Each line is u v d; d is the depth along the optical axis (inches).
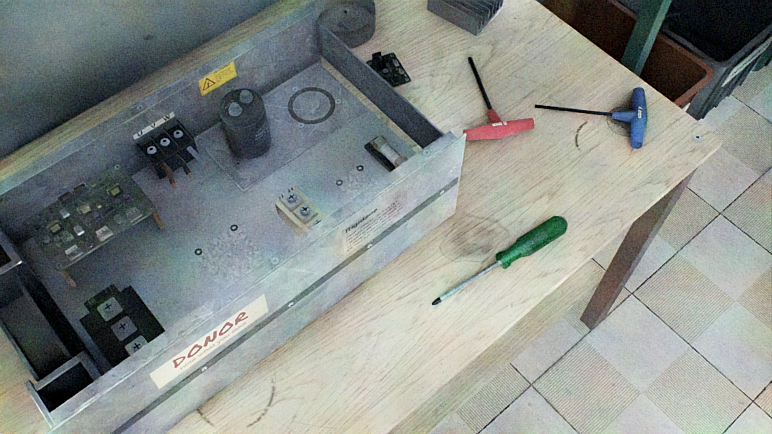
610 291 54.92
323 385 33.21
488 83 42.18
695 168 40.15
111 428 28.45
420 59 43.05
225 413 32.54
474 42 43.76
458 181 35.26
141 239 33.52
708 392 58.30
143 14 39.97
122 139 33.76
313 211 32.95
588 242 37.01
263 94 38.39
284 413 32.56
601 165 39.37
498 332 34.57
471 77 42.39
